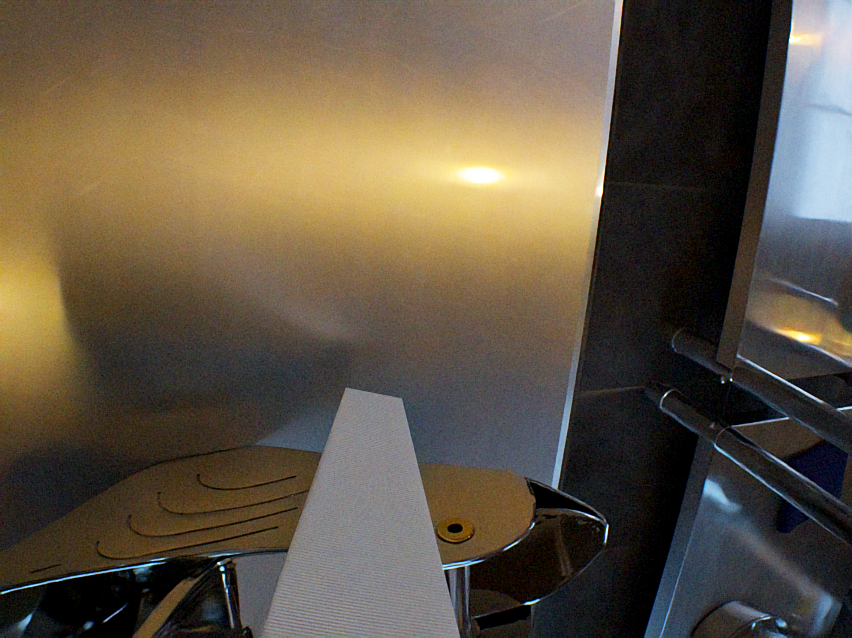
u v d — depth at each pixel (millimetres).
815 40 832
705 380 1221
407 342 106
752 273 917
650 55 982
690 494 1050
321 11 87
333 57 90
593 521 92
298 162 93
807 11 814
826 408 810
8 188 81
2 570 75
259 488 92
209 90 86
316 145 93
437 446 114
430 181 99
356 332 103
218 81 86
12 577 74
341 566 59
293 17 86
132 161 85
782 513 1100
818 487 830
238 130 89
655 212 1071
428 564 62
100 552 79
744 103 1063
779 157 870
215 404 100
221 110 87
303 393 103
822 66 849
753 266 914
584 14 99
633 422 1193
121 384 94
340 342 103
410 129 96
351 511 67
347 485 72
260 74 87
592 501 1222
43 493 95
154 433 98
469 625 86
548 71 100
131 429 96
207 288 94
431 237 102
